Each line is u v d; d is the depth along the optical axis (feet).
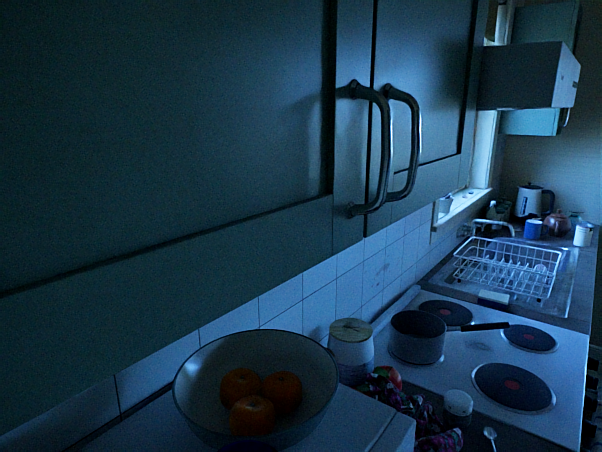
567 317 4.506
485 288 5.237
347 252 3.606
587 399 3.420
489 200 8.338
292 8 1.064
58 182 0.671
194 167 0.892
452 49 2.128
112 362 0.780
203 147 0.903
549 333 4.174
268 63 1.026
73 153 0.682
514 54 2.436
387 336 4.100
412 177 1.540
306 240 1.259
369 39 1.364
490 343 3.990
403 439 1.798
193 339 2.270
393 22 1.483
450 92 2.221
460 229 6.643
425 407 2.926
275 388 1.862
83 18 0.660
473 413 3.091
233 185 0.998
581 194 8.112
